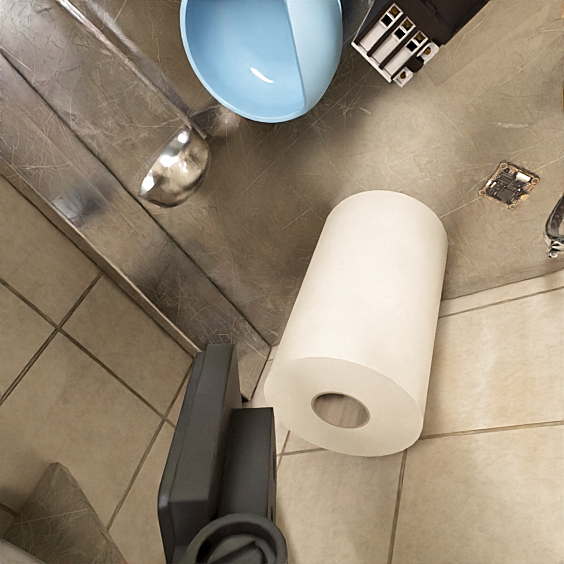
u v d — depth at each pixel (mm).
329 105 492
